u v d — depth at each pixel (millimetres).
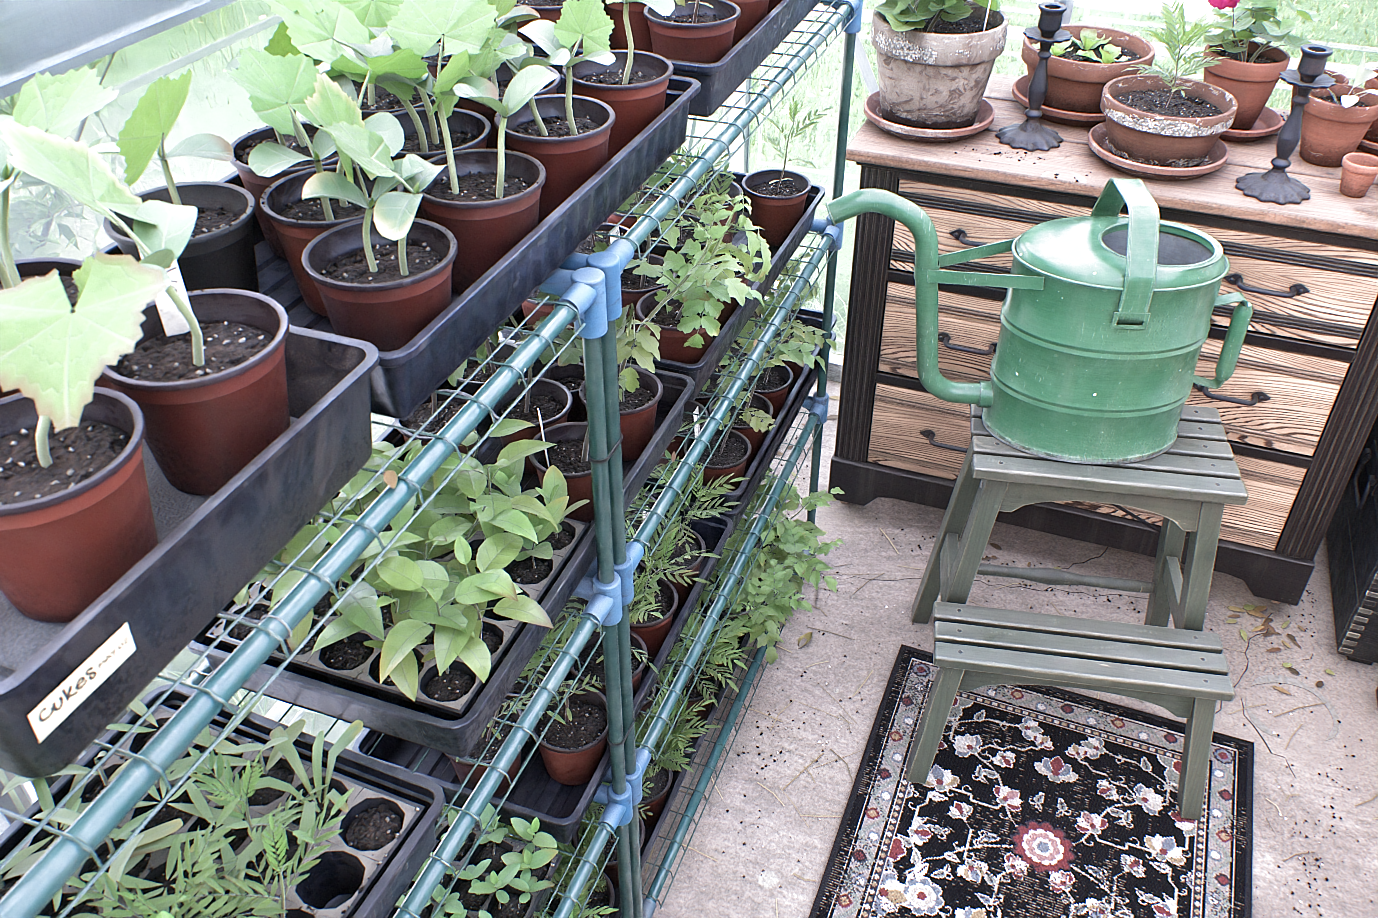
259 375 627
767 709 1902
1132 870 1661
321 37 817
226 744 892
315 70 782
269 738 915
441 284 757
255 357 617
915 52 1760
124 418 592
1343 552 2091
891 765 1804
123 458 546
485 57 863
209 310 680
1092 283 1464
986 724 1873
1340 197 1702
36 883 492
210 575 593
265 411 645
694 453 1303
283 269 915
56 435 586
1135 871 1660
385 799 862
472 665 900
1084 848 1690
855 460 2210
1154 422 1591
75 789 526
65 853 505
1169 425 1614
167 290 602
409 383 744
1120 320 1478
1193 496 1579
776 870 1664
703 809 1706
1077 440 1599
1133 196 1467
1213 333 1820
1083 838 1703
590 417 996
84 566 559
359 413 688
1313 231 1670
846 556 2203
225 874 810
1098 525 2089
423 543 1002
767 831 1716
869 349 2055
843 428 2173
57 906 775
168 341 659
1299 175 1765
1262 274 1743
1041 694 1920
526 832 1175
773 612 1678
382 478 997
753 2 1268
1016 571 1962
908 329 2011
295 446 632
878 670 1972
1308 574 1995
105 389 592
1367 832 1719
